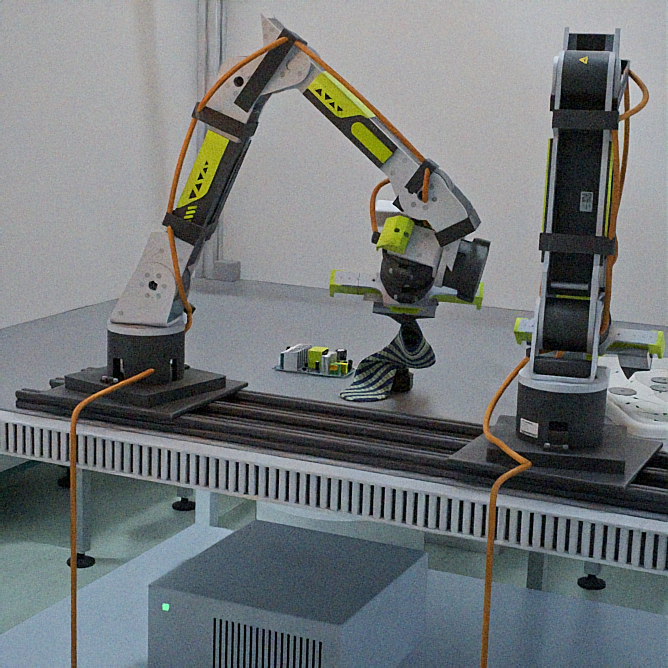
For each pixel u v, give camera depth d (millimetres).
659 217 2340
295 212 2624
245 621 2013
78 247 2332
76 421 1596
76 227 2320
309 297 2526
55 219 2265
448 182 1598
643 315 2379
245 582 2093
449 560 3269
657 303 2366
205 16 2591
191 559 2178
